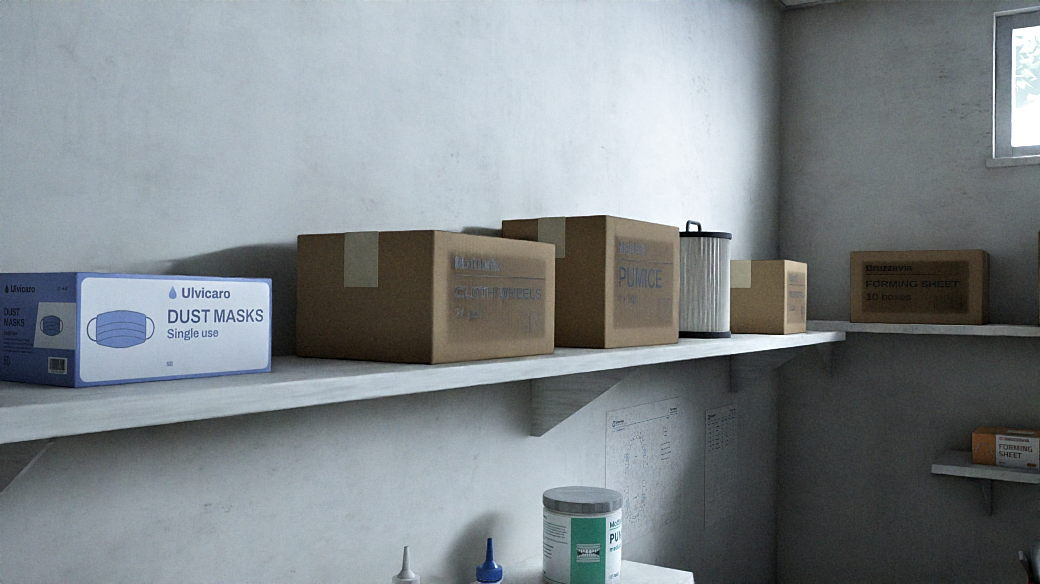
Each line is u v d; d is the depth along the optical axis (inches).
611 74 69.26
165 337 28.73
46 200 32.80
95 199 34.37
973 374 92.71
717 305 67.27
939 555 94.19
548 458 61.80
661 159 76.89
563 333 52.07
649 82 74.87
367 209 46.82
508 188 57.63
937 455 94.44
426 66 50.76
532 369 41.03
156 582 36.61
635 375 72.90
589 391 57.31
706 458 85.40
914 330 86.29
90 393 24.83
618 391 70.43
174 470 37.29
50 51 32.90
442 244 37.50
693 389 82.88
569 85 63.97
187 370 29.45
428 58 50.90
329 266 39.86
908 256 87.76
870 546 97.92
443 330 37.59
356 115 46.11
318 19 43.90
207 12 38.56
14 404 22.16
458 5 53.20
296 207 42.77
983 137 92.52
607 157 68.77
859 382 98.79
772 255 101.67
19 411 21.87
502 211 57.08
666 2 77.62
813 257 101.68
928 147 95.34
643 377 74.13
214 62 38.86
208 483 38.69
